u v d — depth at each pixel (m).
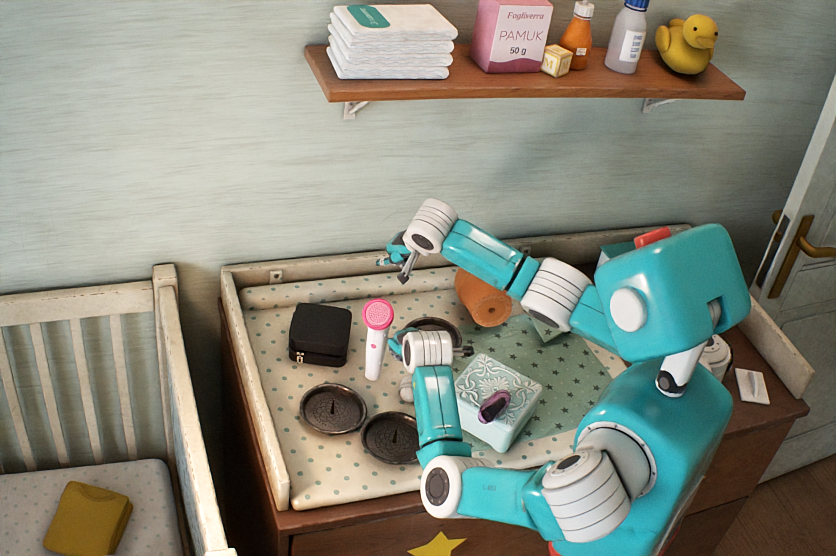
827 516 2.473
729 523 1.795
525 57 1.363
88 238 1.429
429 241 1.212
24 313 1.424
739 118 1.782
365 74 1.268
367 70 1.265
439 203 1.221
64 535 1.494
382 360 1.430
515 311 1.657
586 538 0.887
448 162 1.598
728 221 1.983
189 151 1.399
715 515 1.734
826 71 1.785
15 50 1.176
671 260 0.866
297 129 1.446
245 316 1.534
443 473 1.066
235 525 1.840
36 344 1.482
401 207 1.627
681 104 1.701
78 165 1.337
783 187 1.980
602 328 1.143
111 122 1.313
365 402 1.413
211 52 1.303
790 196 1.732
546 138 1.640
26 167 1.303
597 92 1.390
